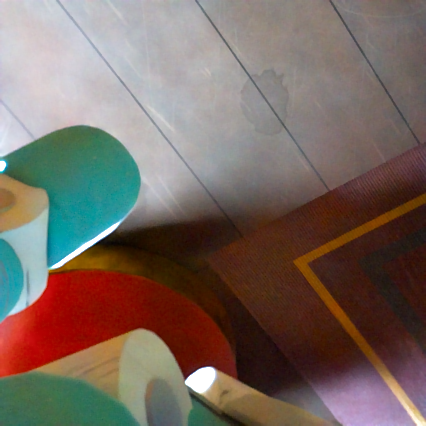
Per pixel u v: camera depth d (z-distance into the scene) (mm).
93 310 929
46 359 867
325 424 87
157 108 961
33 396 71
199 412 92
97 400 73
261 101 965
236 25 924
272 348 1117
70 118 960
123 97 953
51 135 156
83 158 152
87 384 74
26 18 908
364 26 933
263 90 959
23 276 136
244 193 1016
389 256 1061
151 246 1040
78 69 936
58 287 960
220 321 1051
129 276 986
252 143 987
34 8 904
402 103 976
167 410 85
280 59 944
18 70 932
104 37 922
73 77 940
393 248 1056
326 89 963
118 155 157
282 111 972
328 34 935
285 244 1045
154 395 83
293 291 1076
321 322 1099
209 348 982
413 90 970
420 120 987
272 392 1148
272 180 1010
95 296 947
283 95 963
